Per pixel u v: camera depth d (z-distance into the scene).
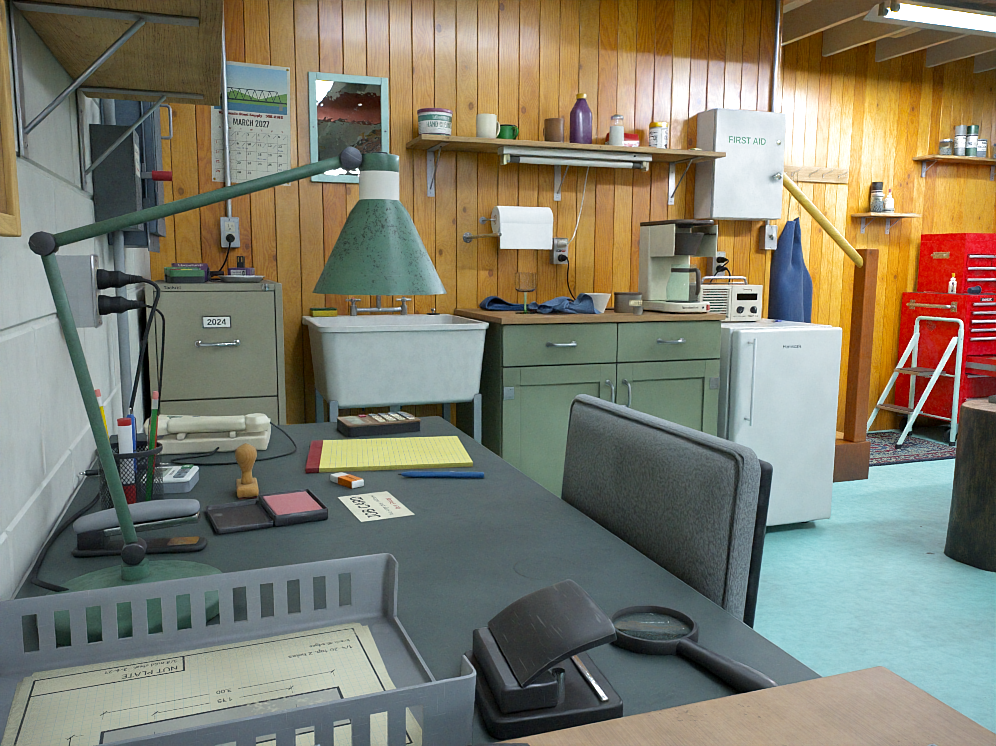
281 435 1.628
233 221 2.967
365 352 2.675
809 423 3.296
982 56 5.234
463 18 3.196
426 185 3.234
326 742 0.523
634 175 3.530
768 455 3.249
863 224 5.160
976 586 2.796
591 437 1.172
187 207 0.775
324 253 3.138
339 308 3.184
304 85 3.033
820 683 0.478
